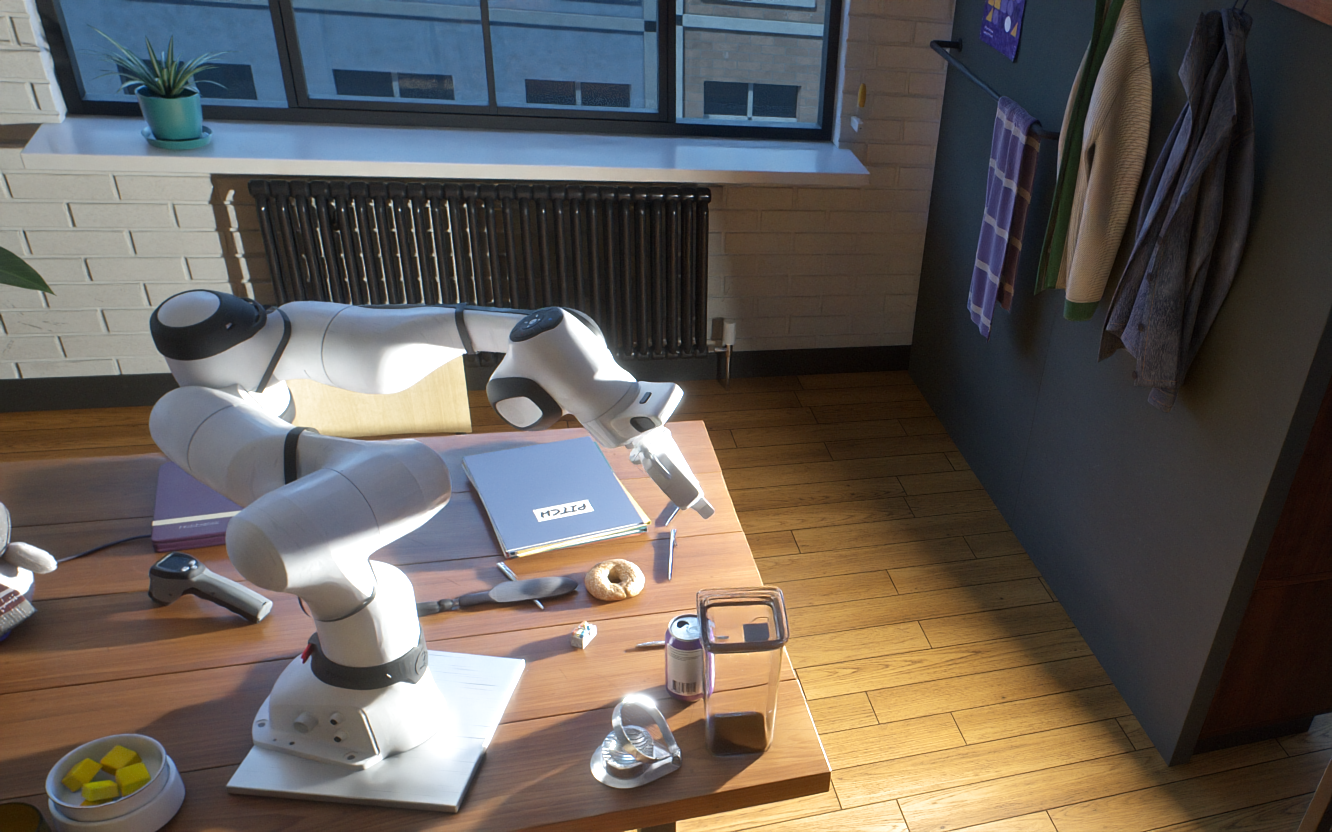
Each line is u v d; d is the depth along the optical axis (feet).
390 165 9.673
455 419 7.685
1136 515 8.990
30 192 9.450
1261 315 7.304
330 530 4.099
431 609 5.532
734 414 12.222
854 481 11.524
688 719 5.263
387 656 4.569
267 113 9.970
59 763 4.282
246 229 10.225
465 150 10.138
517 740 5.007
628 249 11.113
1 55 8.870
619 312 11.944
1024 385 10.650
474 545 6.035
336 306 4.824
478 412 11.491
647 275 11.852
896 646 9.579
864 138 11.837
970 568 10.630
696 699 5.327
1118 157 8.238
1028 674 9.549
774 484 11.261
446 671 5.213
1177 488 8.407
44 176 9.422
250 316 4.636
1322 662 8.858
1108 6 7.853
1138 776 8.785
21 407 10.319
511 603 5.715
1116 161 8.243
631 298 11.426
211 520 5.745
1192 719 8.648
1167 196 7.276
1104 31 7.852
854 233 12.420
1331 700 9.231
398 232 10.252
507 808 4.707
